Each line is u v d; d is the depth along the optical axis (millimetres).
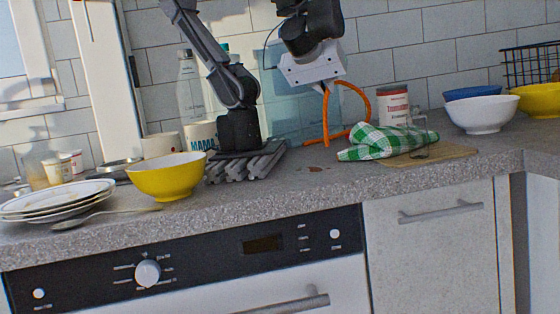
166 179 753
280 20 1287
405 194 805
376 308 836
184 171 760
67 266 736
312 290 782
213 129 1079
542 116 1005
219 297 788
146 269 734
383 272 825
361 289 825
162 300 774
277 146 952
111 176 1024
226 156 927
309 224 784
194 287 781
